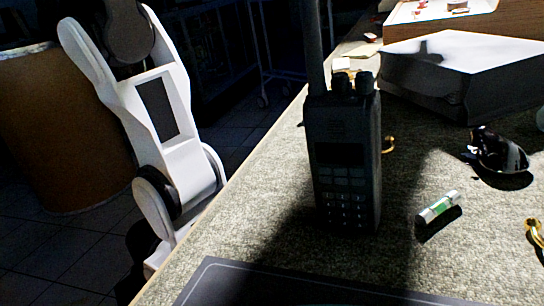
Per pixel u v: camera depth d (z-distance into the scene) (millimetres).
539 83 482
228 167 2105
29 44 1627
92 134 1839
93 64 614
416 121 502
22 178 2444
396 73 541
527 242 280
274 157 474
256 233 341
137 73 2229
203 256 325
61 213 1909
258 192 405
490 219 308
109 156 1941
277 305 260
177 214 740
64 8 694
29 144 1711
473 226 304
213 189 813
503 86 464
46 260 1596
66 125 1735
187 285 292
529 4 601
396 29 702
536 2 596
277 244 323
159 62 754
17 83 1581
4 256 1674
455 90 455
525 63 459
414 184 371
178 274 309
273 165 455
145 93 704
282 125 567
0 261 1644
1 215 2032
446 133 457
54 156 1756
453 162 396
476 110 463
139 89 693
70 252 1620
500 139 365
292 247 316
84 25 618
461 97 453
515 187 341
